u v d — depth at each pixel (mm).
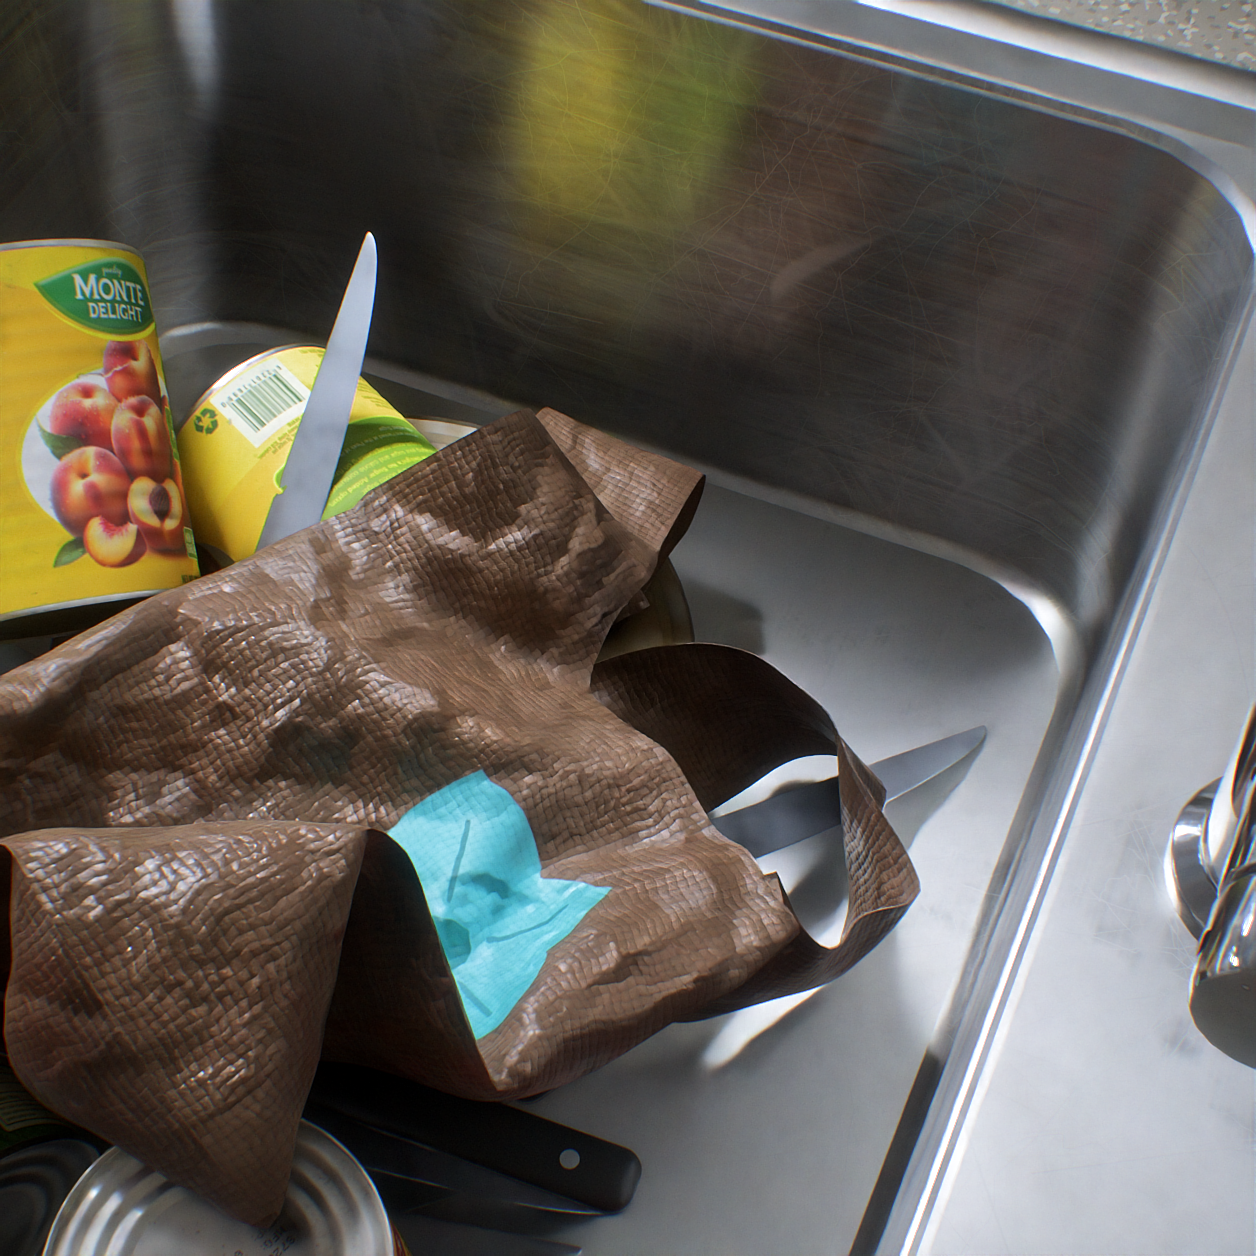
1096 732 526
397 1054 558
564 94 726
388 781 629
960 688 751
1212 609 547
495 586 661
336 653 632
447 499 662
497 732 629
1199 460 578
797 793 700
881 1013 675
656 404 797
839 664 755
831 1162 645
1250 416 588
